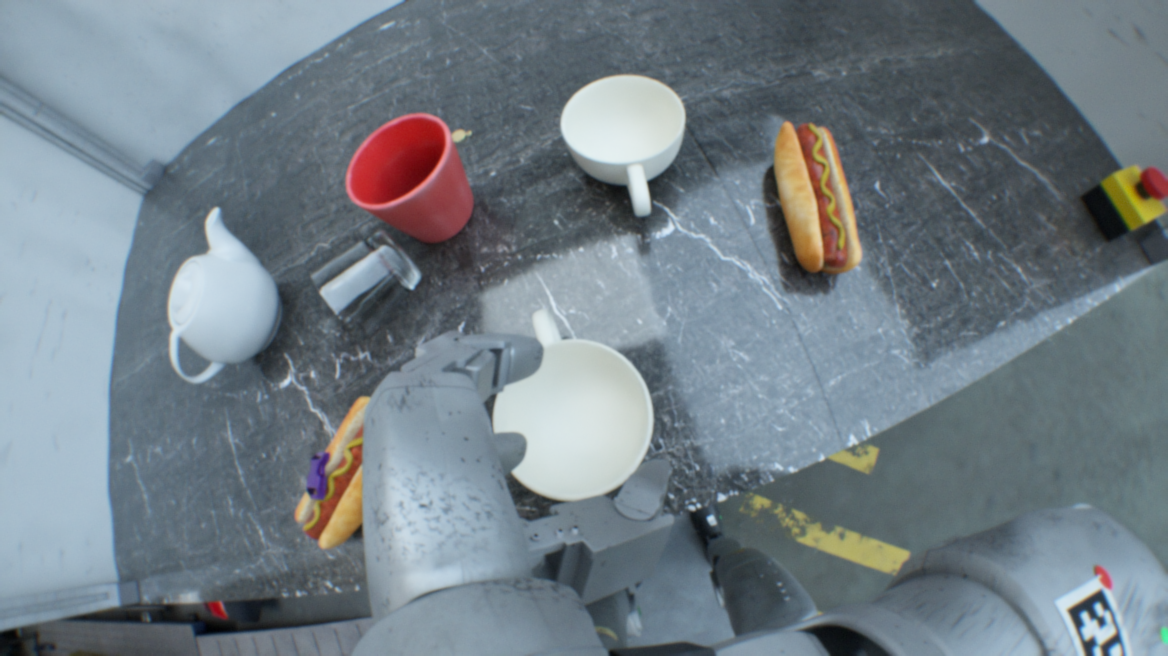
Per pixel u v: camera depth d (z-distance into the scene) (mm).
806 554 935
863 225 336
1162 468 691
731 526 992
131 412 454
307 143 503
